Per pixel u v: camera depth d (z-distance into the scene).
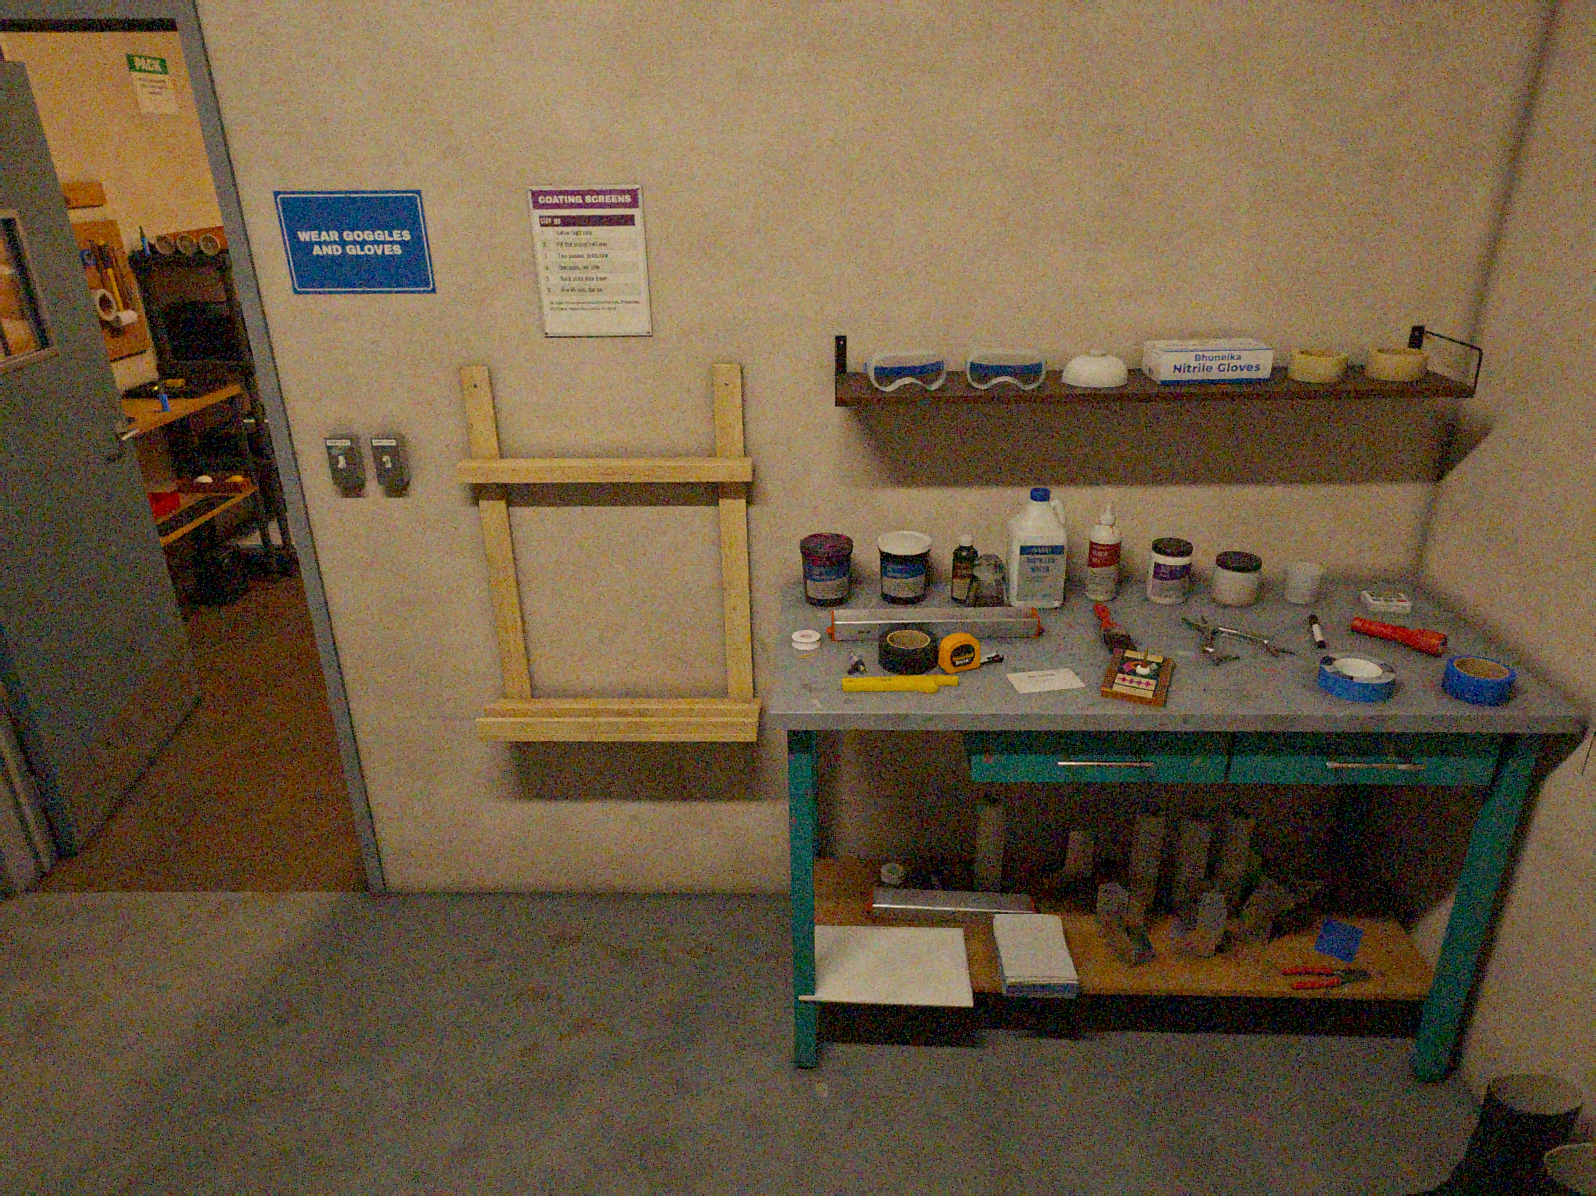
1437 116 2.051
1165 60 2.027
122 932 2.751
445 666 2.593
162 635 3.630
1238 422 2.293
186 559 4.783
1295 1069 2.286
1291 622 2.213
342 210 2.180
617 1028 2.416
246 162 2.153
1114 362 2.100
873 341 2.250
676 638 2.543
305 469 2.405
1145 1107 2.201
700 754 2.669
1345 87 2.036
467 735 2.669
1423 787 2.393
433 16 2.038
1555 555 1.960
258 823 3.177
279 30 2.058
